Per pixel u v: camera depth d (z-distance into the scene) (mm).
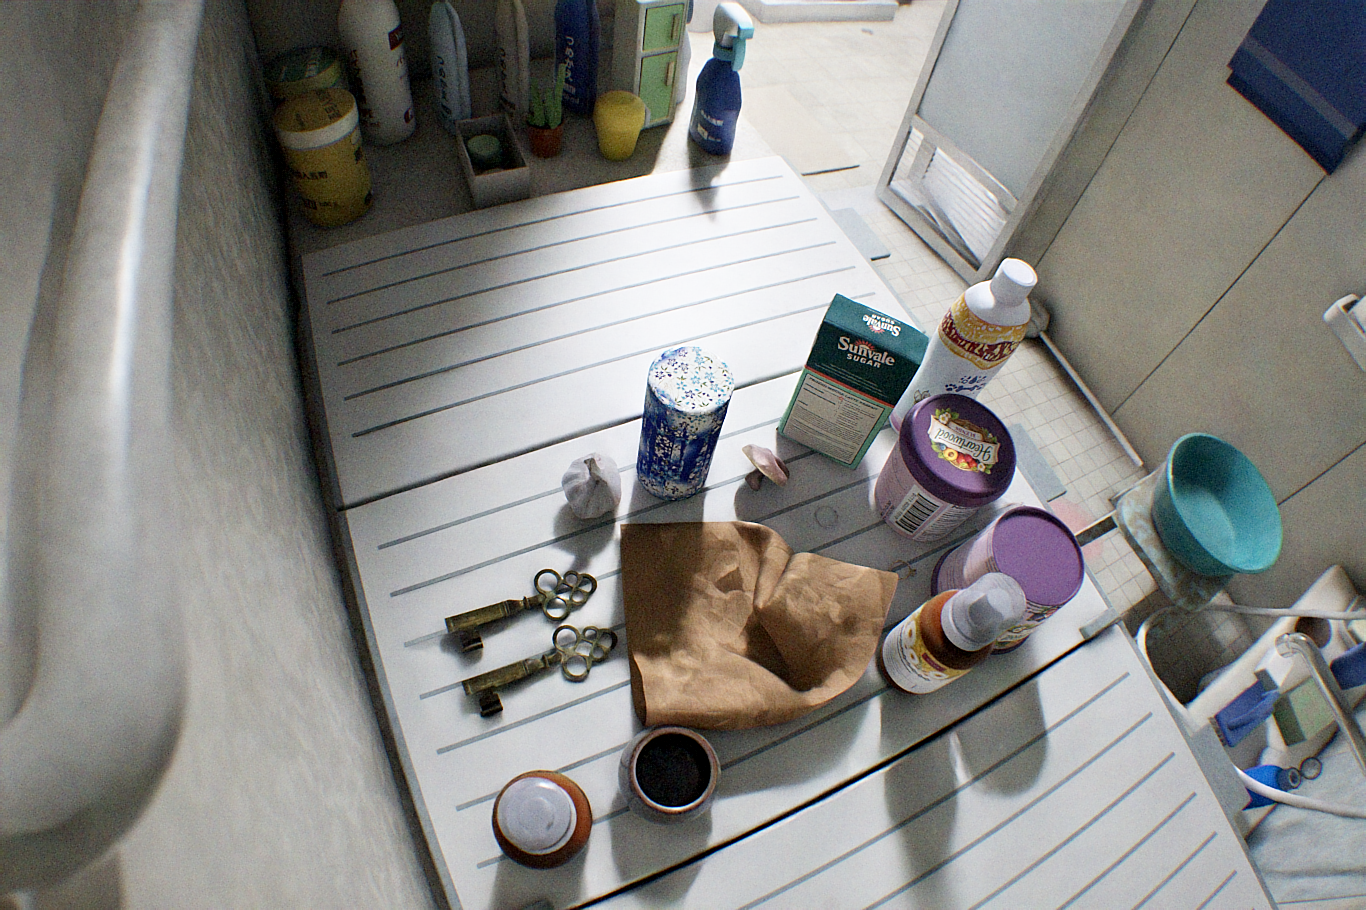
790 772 554
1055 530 577
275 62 781
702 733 564
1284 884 611
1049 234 1565
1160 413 1421
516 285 792
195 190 427
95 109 258
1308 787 795
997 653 613
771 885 504
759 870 510
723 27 846
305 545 513
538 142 920
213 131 511
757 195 930
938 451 603
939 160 1782
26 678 137
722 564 628
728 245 868
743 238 879
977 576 573
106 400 124
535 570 620
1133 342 1437
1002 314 578
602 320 779
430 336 740
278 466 500
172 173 178
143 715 100
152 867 160
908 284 1708
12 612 140
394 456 660
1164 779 574
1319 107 835
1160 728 602
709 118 943
